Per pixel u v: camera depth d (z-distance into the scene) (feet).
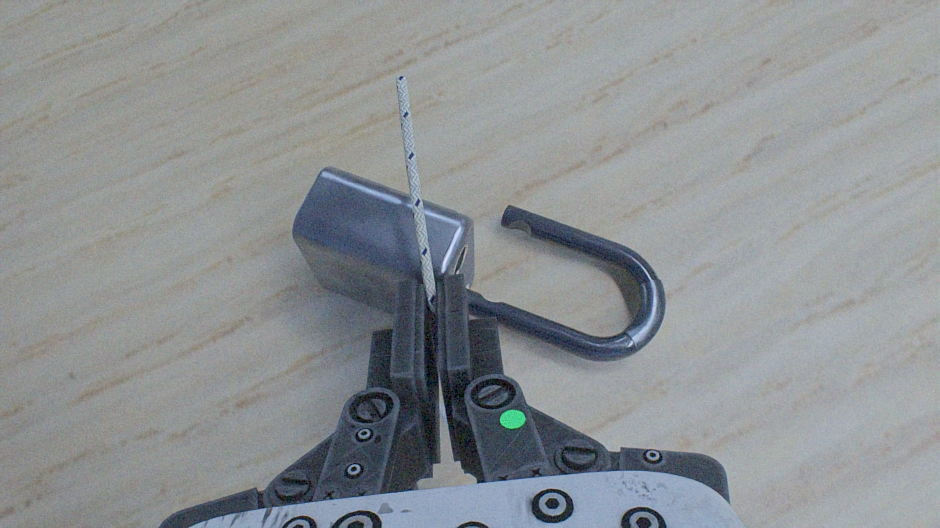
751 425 0.715
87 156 0.863
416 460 0.504
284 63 0.898
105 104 0.888
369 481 0.426
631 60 0.876
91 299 0.796
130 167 0.854
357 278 0.678
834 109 0.839
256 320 0.778
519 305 0.771
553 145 0.839
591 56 0.881
